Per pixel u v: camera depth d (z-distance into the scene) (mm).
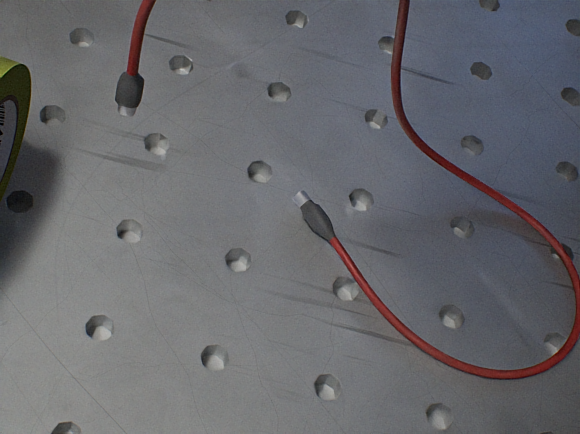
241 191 543
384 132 578
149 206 529
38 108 545
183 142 551
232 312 509
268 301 516
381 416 497
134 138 547
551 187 580
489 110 599
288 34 599
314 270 529
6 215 513
